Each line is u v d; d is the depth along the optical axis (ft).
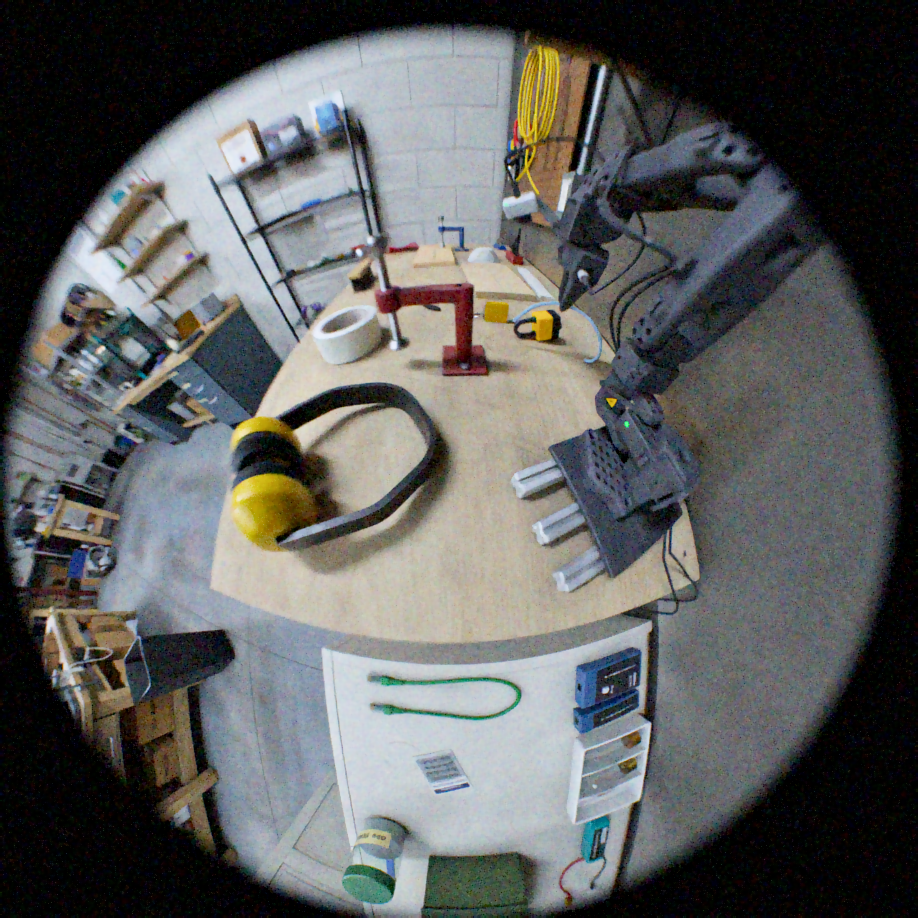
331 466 0.719
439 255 1.759
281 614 0.503
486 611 0.531
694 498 0.580
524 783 0.388
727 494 0.419
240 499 0.352
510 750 0.492
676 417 0.659
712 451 0.484
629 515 0.534
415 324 1.081
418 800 0.353
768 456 0.259
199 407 4.328
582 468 0.590
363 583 0.564
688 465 0.341
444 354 0.913
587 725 0.462
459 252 2.029
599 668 0.583
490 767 0.451
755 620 0.221
